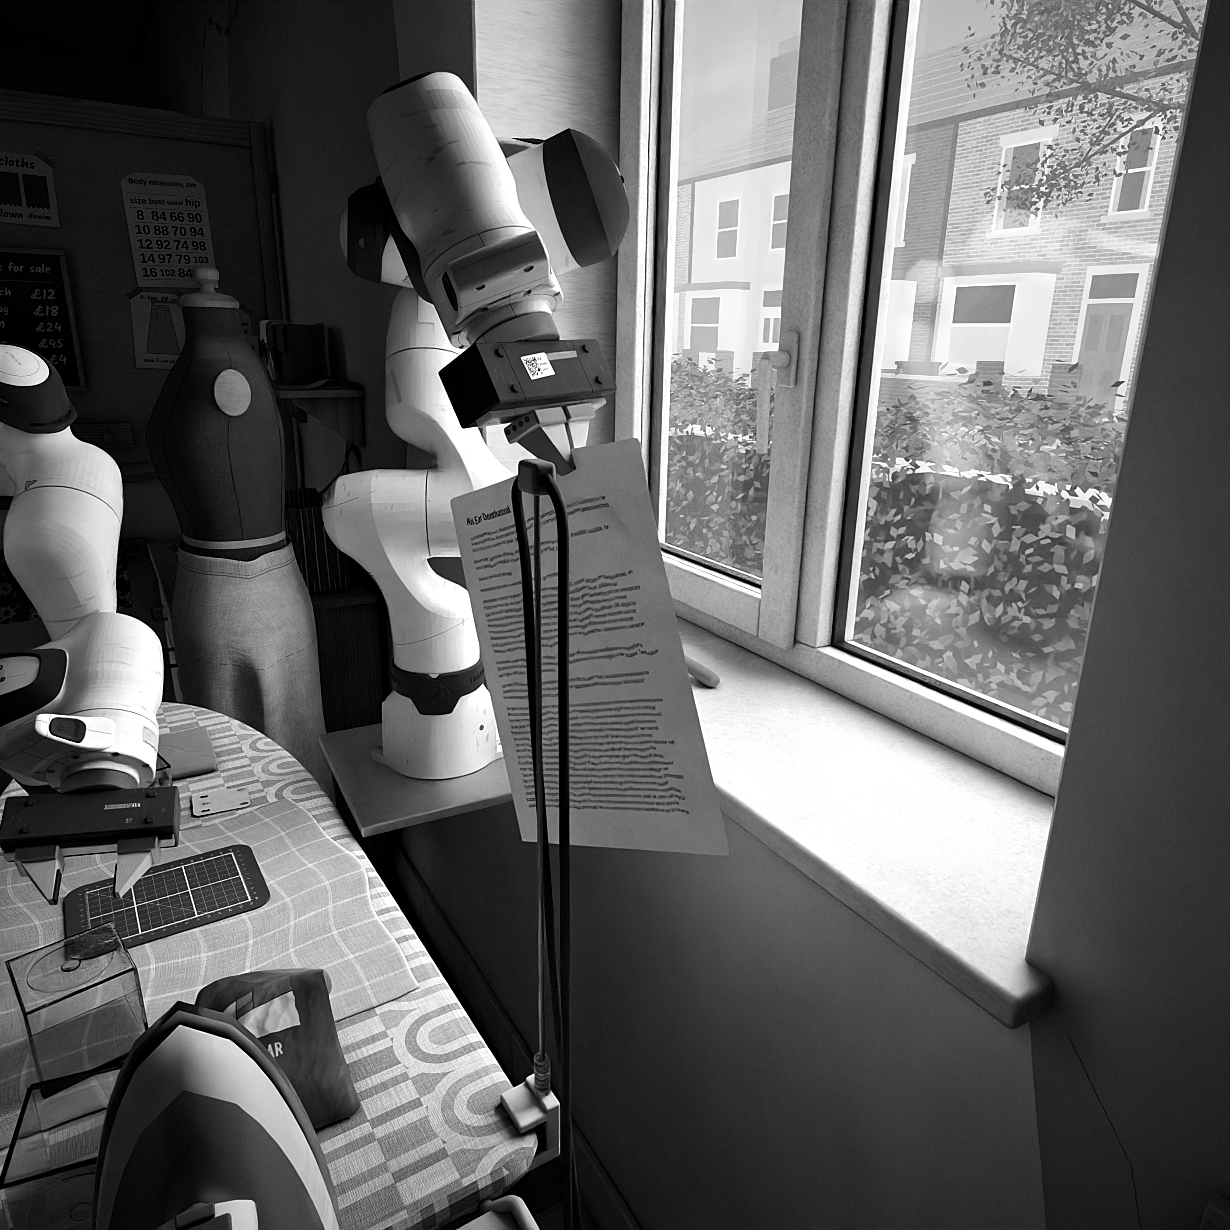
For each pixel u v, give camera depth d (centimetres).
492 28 131.3
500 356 57.2
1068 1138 67.4
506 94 134.9
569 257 69.4
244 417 150.3
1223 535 52.1
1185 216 51.5
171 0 385.2
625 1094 135.9
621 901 127.8
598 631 64.2
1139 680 57.7
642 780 65.0
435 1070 69.8
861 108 102.1
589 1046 145.5
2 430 98.0
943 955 69.8
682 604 148.9
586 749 67.8
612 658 64.0
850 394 112.5
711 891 106.4
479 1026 192.4
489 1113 66.0
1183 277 52.1
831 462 114.3
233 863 95.5
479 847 180.7
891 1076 83.5
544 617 67.3
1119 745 59.5
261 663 159.8
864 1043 86.2
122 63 534.8
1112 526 57.8
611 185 67.1
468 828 185.3
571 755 69.0
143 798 78.1
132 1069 36.7
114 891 73.8
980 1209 76.1
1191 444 53.0
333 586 216.6
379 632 226.6
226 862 95.7
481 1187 61.0
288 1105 41.2
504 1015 179.6
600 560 62.5
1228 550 52.0
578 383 62.6
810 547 119.8
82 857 96.4
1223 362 50.9
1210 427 51.9
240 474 153.7
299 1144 40.2
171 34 399.8
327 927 86.0
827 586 119.8
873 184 105.3
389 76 163.1
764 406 113.6
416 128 57.7
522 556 56.0
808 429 115.4
